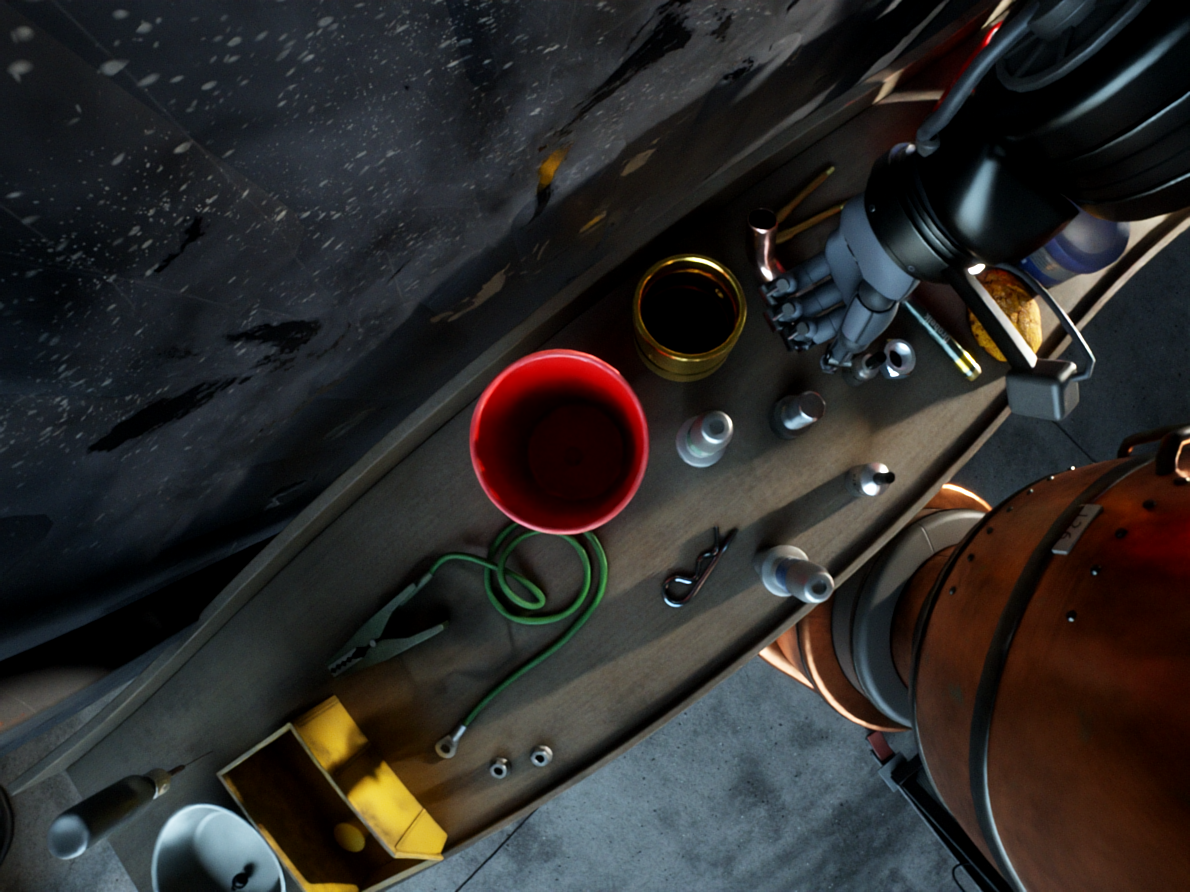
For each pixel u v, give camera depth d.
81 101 0.088
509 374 0.344
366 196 0.208
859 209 0.229
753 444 0.424
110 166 0.100
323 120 0.147
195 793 0.432
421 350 0.480
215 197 0.135
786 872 1.185
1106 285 0.411
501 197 0.314
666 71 0.290
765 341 0.429
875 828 1.178
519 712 0.420
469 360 0.712
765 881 1.186
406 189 0.228
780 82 0.463
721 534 0.421
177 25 0.090
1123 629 0.219
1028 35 0.131
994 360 0.415
